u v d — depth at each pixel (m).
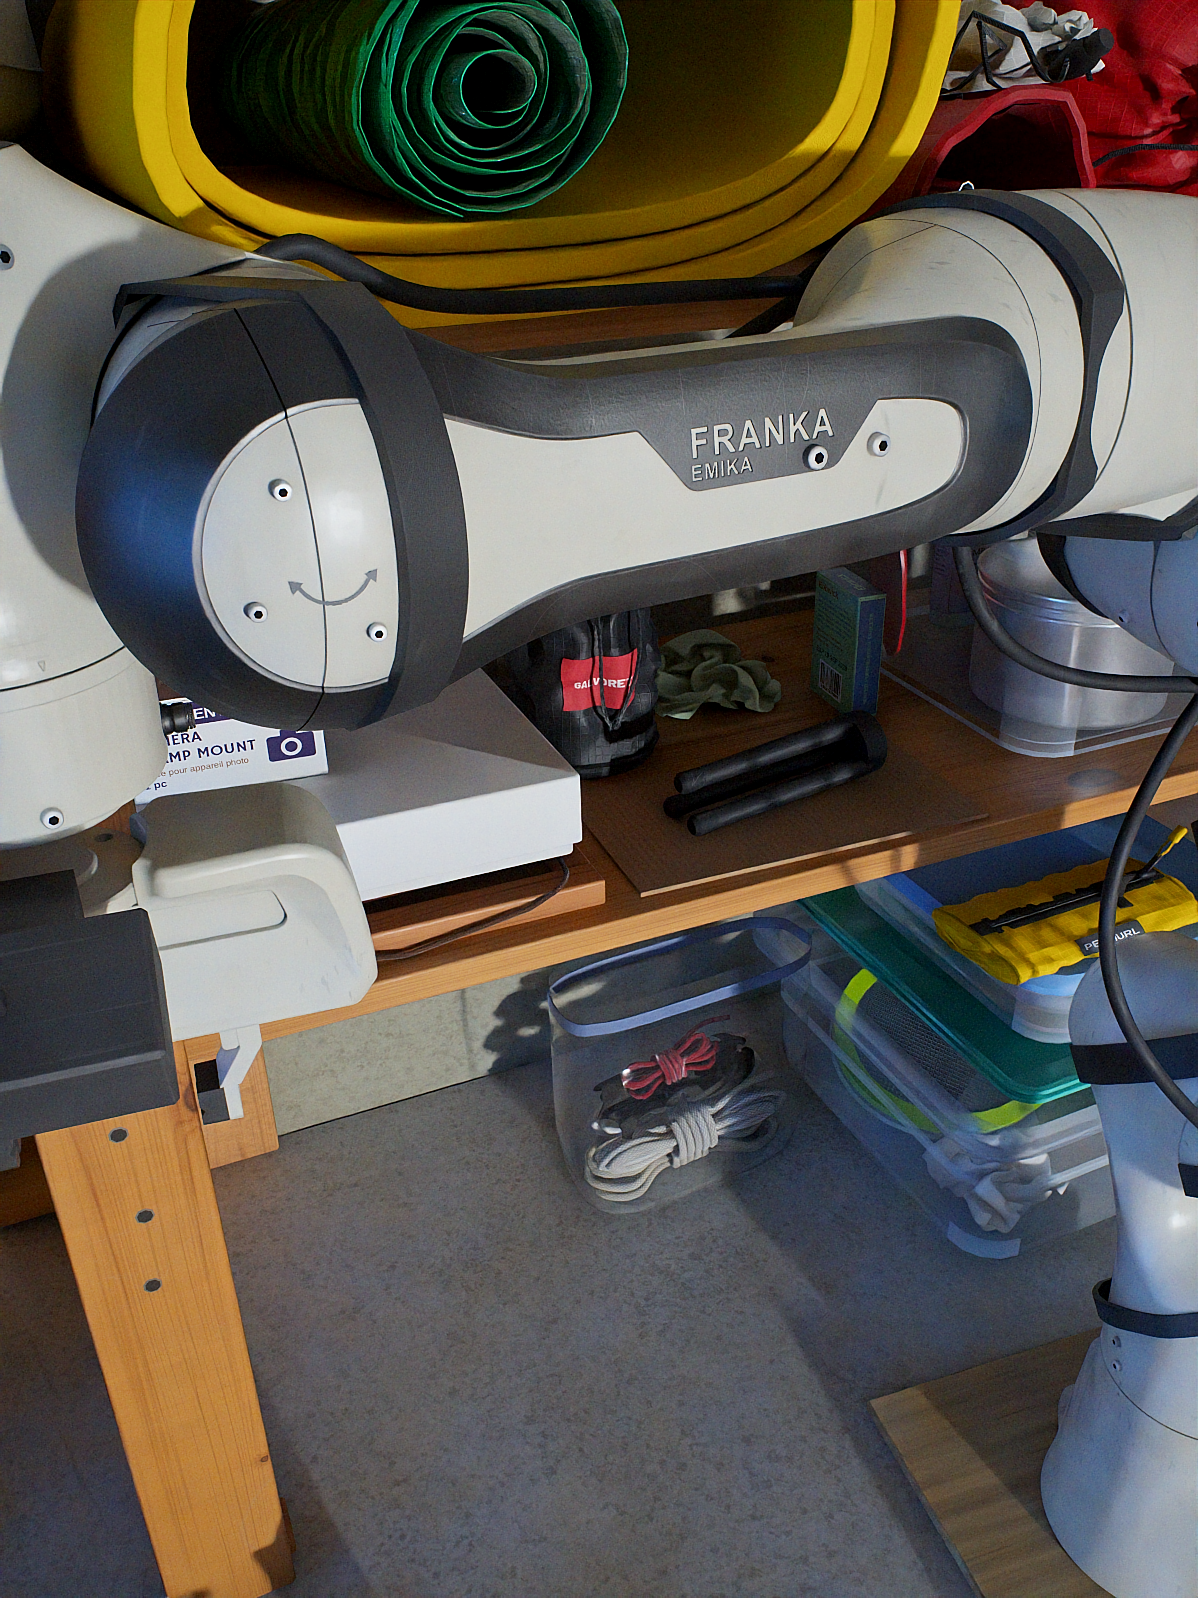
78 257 0.350
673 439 0.326
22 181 0.338
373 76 0.472
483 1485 0.908
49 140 0.822
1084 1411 0.838
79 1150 0.650
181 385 0.284
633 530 0.331
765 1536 0.871
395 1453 0.930
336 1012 0.699
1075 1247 1.078
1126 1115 0.740
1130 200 0.436
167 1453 0.759
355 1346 1.010
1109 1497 0.814
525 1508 0.892
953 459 0.373
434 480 0.294
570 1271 1.068
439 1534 0.878
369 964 0.472
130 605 0.301
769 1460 0.919
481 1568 0.857
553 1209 1.127
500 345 0.549
